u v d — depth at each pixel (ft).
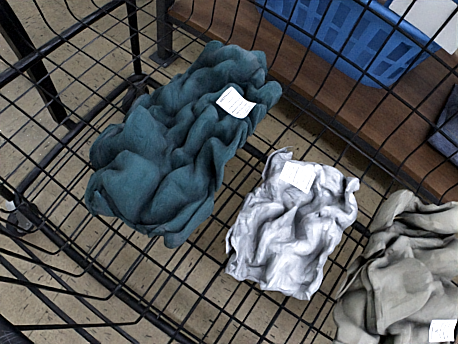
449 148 2.922
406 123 3.019
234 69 1.517
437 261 1.602
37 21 2.870
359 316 1.510
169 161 1.387
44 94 1.930
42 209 2.480
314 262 1.630
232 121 1.495
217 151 1.344
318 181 1.697
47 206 2.502
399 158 2.868
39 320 2.259
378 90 3.029
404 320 1.543
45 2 2.956
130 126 1.157
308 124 3.555
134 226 1.385
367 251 1.660
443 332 1.561
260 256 1.506
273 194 1.595
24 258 0.855
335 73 2.921
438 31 1.344
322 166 1.762
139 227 1.372
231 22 2.738
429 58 3.470
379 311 1.444
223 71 1.472
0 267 2.239
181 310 2.683
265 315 2.893
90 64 2.950
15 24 1.461
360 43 2.517
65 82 2.814
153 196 1.311
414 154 2.940
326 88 2.834
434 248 1.712
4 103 2.558
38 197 2.489
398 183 3.719
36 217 2.031
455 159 2.945
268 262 1.550
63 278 2.416
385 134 2.894
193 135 1.390
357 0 1.405
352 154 3.626
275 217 1.560
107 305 2.493
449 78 3.478
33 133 2.593
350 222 1.719
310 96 2.772
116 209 1.345
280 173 1.592
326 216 1.645
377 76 2.824
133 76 2.547
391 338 1.529
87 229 2.585
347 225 1.729
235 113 1.479
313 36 1.668
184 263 2.791
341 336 1.434
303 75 2.798
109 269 2.571
